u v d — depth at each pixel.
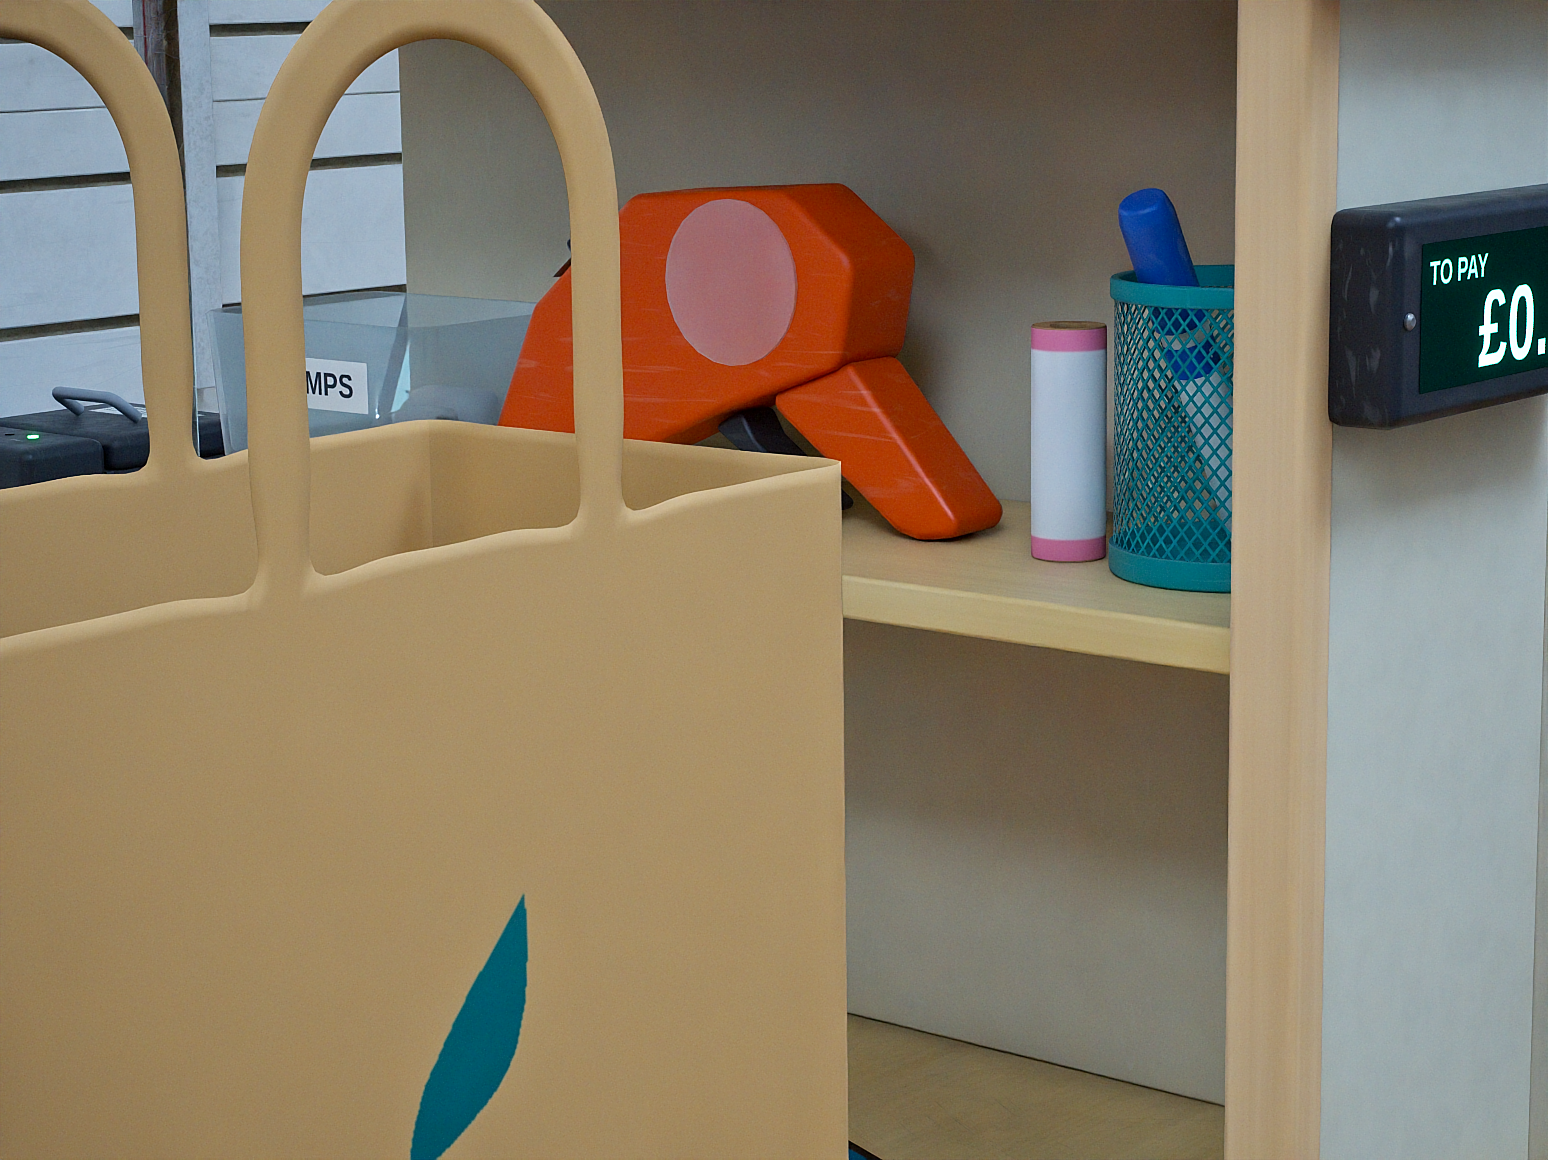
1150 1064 1.228
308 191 2.409
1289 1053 0.987
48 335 2.257
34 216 2.222
